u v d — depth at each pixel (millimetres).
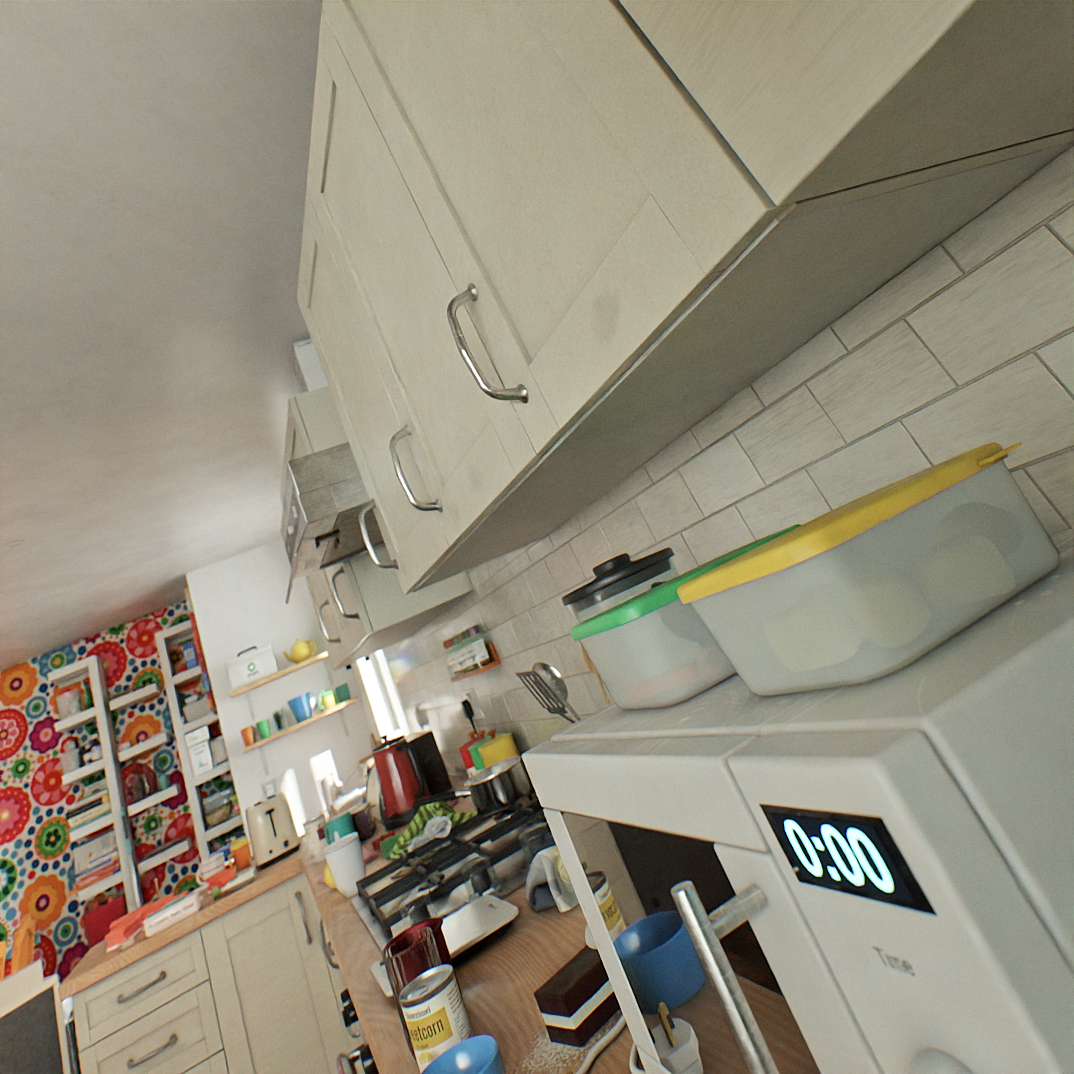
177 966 2370
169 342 2257
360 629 2027
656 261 514
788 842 338
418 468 1161
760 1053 332
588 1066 683
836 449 807
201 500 3675
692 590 466
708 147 445
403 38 847
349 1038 2351
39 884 4516
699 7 429
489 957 1028
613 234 565
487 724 2238
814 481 845
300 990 2395
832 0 353
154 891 4598
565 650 1587
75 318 1960
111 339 2115
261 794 4278
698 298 512
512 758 1773
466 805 2122
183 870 4678
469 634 2036
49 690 5048
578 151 582
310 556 1792
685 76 451
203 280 2046
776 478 899
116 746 4927
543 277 679
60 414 2369
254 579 4887
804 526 499
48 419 2366
